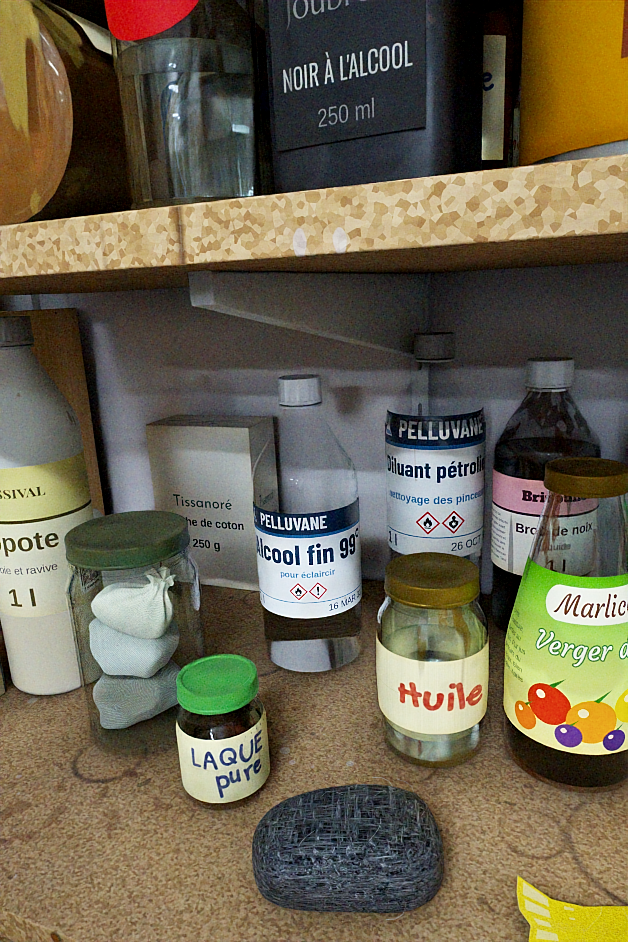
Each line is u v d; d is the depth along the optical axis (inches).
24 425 18.56
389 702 16.79
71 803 16.21
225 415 28.17
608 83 7.00
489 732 18.01
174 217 8.80
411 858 12.59
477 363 24.38
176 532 17.39
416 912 12.94
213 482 26.61
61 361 29.07
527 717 15.87
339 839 12.82
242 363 28.11
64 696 20.65
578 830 14.67
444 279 24.06
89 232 9.36
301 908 12.88
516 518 21.36
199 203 8.62
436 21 7.75
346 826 13.06
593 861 13.87
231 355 28.21
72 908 13.40
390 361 25.62
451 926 12.62
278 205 8.21
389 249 7.85
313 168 8.84
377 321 19.21
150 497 31.91
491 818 15.12
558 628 14.97
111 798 16.31
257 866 13.00
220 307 11.59
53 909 13.40
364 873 12.50
